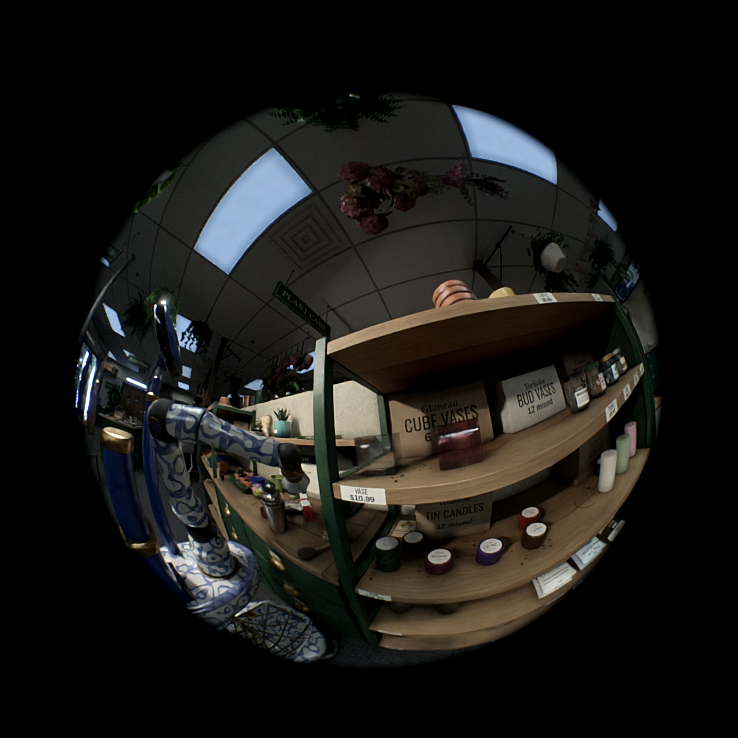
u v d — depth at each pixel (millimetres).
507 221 411
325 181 351
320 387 285
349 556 160
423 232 814
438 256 1041
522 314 183
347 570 132
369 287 1448
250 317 1480
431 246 944
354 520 433
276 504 321
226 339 1683
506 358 400
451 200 454
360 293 1520
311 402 853
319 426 260
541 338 256
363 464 376
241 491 509
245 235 546
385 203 578
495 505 299
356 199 339
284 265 997
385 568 161
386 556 179
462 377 564
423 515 308
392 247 990
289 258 937
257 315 1491
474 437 336
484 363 431
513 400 305
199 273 584
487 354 363
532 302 150
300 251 895
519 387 304
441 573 108
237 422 995
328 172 281
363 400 721
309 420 821
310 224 675
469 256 961
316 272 1170
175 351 181
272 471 843
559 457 75
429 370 449
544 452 96
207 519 104
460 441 350
